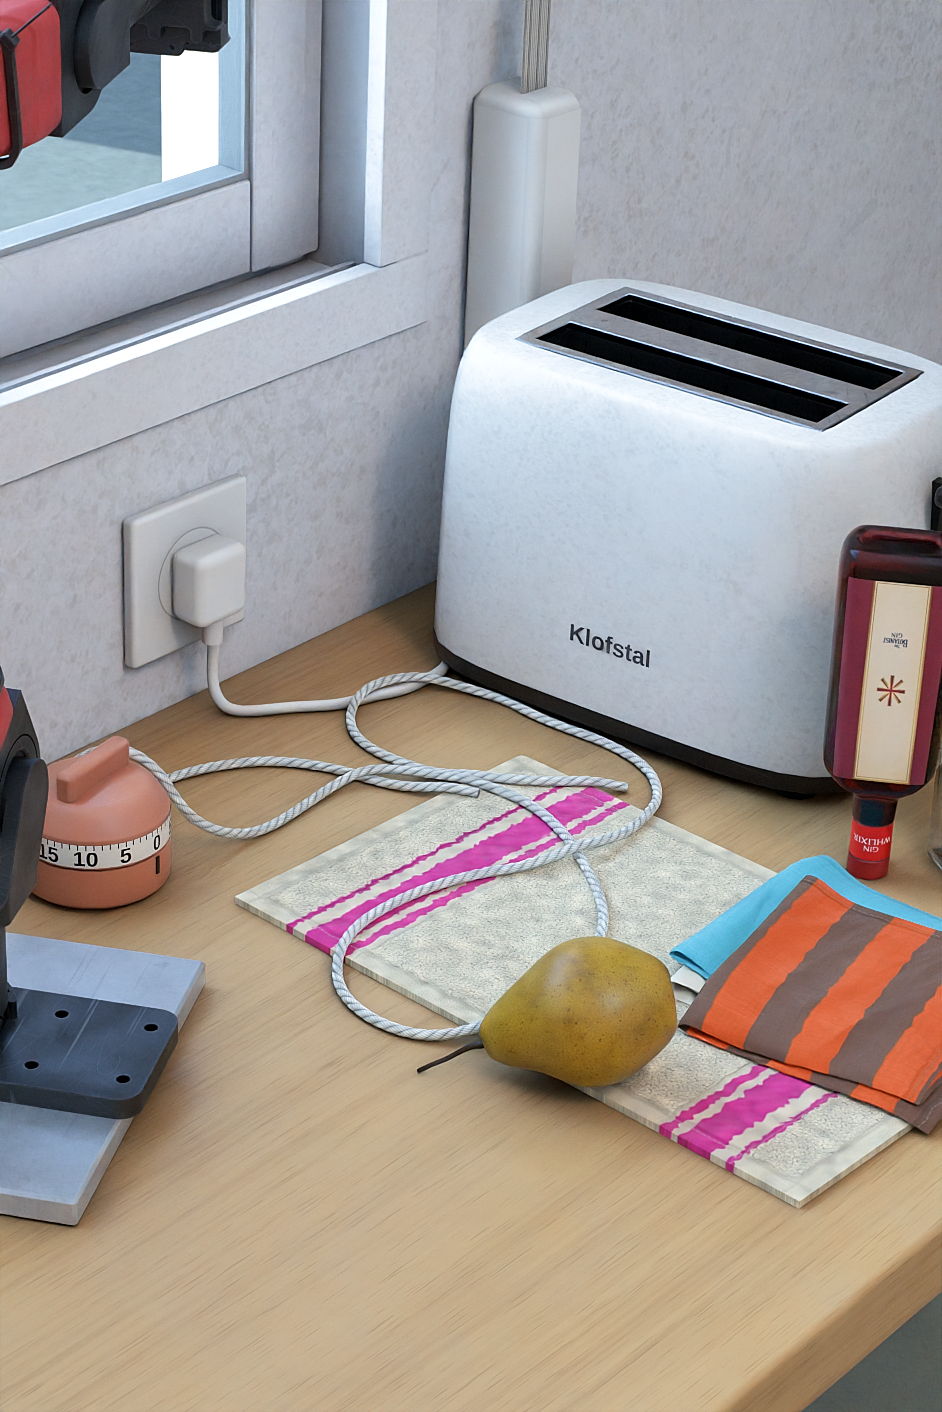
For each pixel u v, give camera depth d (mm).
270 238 1685
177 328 1614
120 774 1488
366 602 1777
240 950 1456
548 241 1709
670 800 1596
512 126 1680
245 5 1616
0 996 1335
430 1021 1410
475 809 1572
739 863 1535
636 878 1519
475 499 1644
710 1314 1235
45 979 1403
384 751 1620
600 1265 1259
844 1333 1250
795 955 1437
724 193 1922
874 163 2046
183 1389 1184
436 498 1796
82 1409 1171
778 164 1958
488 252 1722
